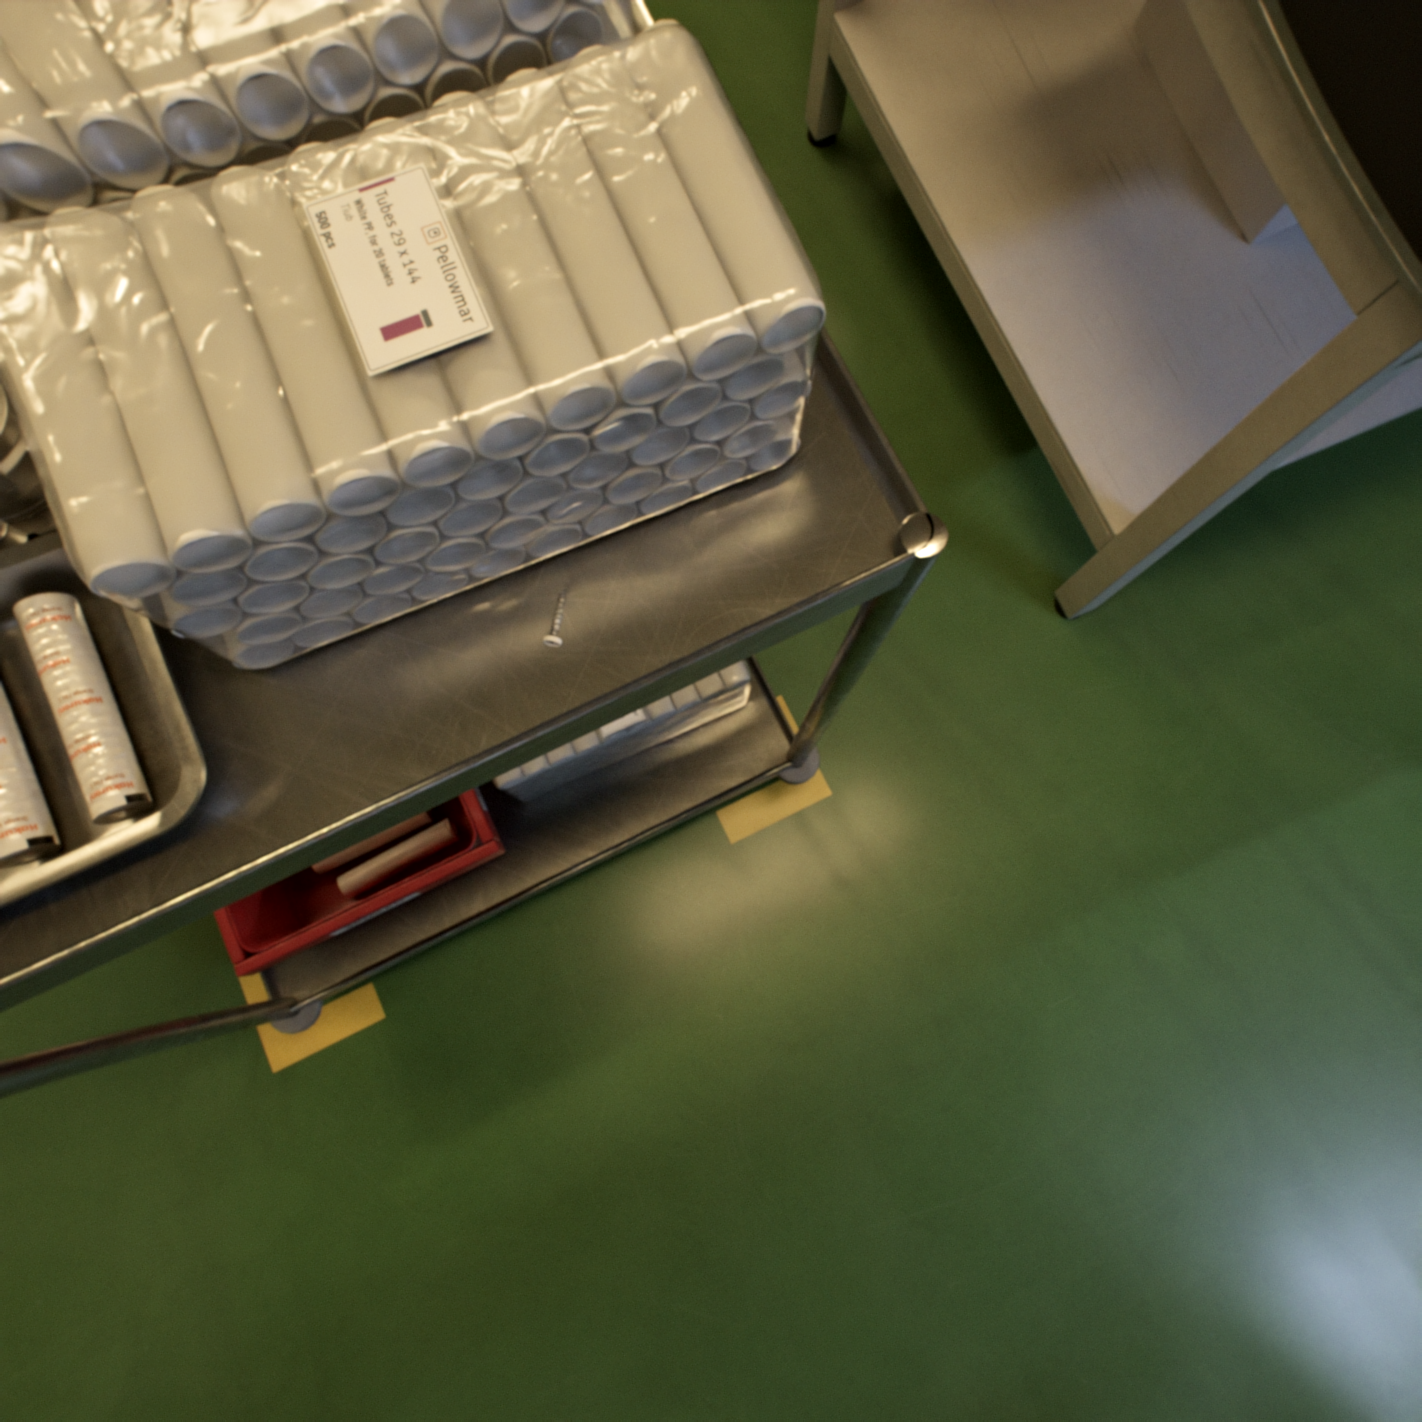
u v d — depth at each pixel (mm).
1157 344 1220
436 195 373
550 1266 1209
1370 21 676
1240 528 1418
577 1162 1234
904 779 1339
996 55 1309
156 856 464
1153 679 1370
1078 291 1236
